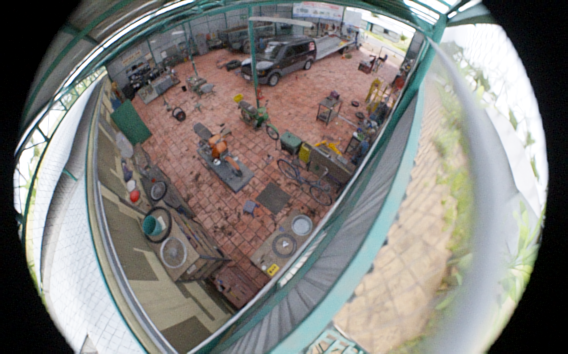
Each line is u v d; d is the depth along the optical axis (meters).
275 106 6.048
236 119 5.681
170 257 1.826
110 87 4.775
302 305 0.762
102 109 2.704
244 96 6.411
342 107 6.179
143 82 7.662
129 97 6.952
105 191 1.517
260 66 5.801
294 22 1.604
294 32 11.211
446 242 3.427
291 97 6.373
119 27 0.743
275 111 5.894
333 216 2.942
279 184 4.450
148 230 1.936
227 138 5.229
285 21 1.656
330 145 4.523
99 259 0.756
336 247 1.201
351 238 1.063
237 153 4.929
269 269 2.739
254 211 4.077
